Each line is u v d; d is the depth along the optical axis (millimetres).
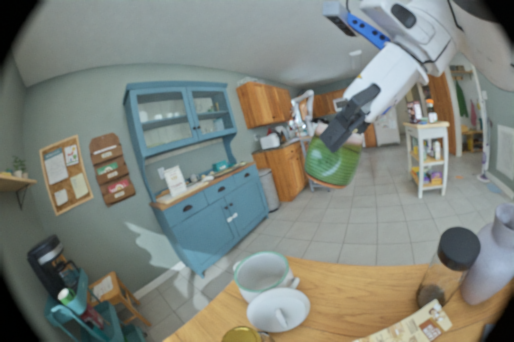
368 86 134
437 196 1173
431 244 742
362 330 162
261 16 1187
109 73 962
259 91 2525
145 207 1313
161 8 658
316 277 352
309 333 202
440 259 114
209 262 1357
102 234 901
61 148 627
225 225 1595
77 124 760
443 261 106
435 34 52
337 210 1889
